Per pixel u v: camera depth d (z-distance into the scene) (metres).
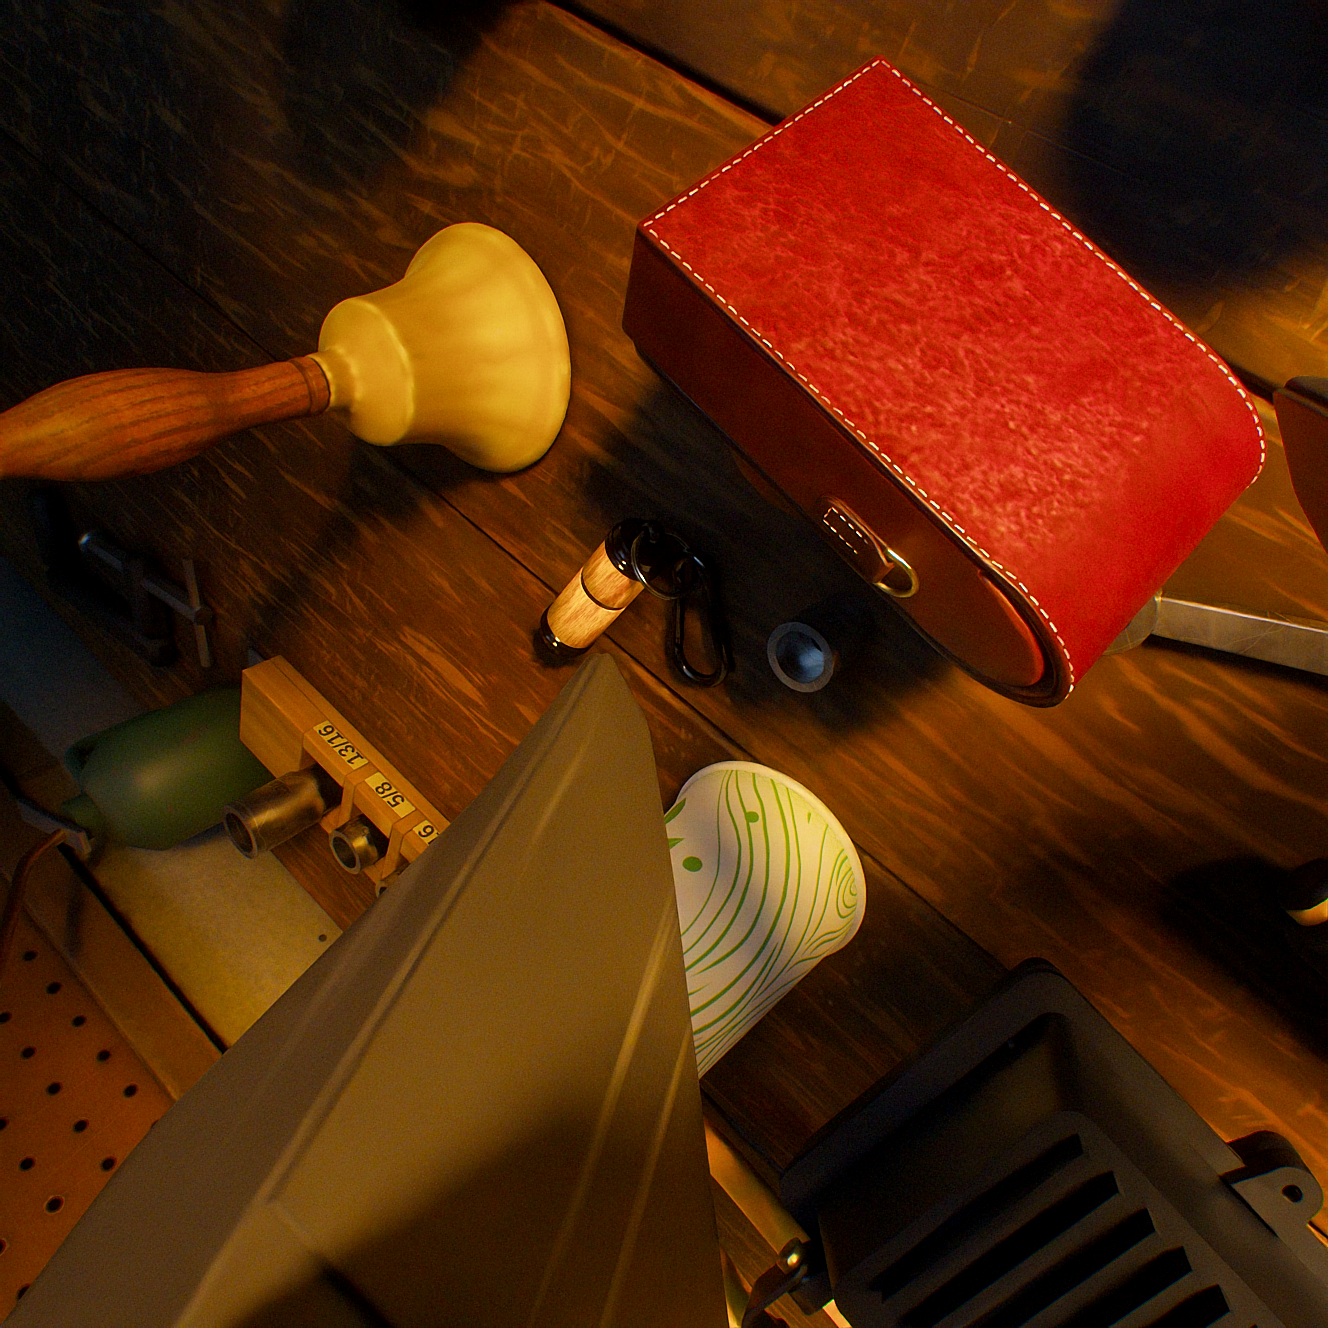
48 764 0.616
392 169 0.318
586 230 0.279
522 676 0.379
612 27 0.250
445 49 0.286
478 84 0.283
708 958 0.258
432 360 0.276
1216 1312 0.191
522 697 0.384
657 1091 0.092
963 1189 0.211
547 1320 0.069
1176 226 0.190
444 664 0.410
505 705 0.393
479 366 0.287
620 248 0.274
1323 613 0.200
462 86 0.287
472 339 0.284
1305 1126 0.247
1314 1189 0.215
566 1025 0.082
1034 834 0.263
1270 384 0.191
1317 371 0.185
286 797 0.452
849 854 0.300
